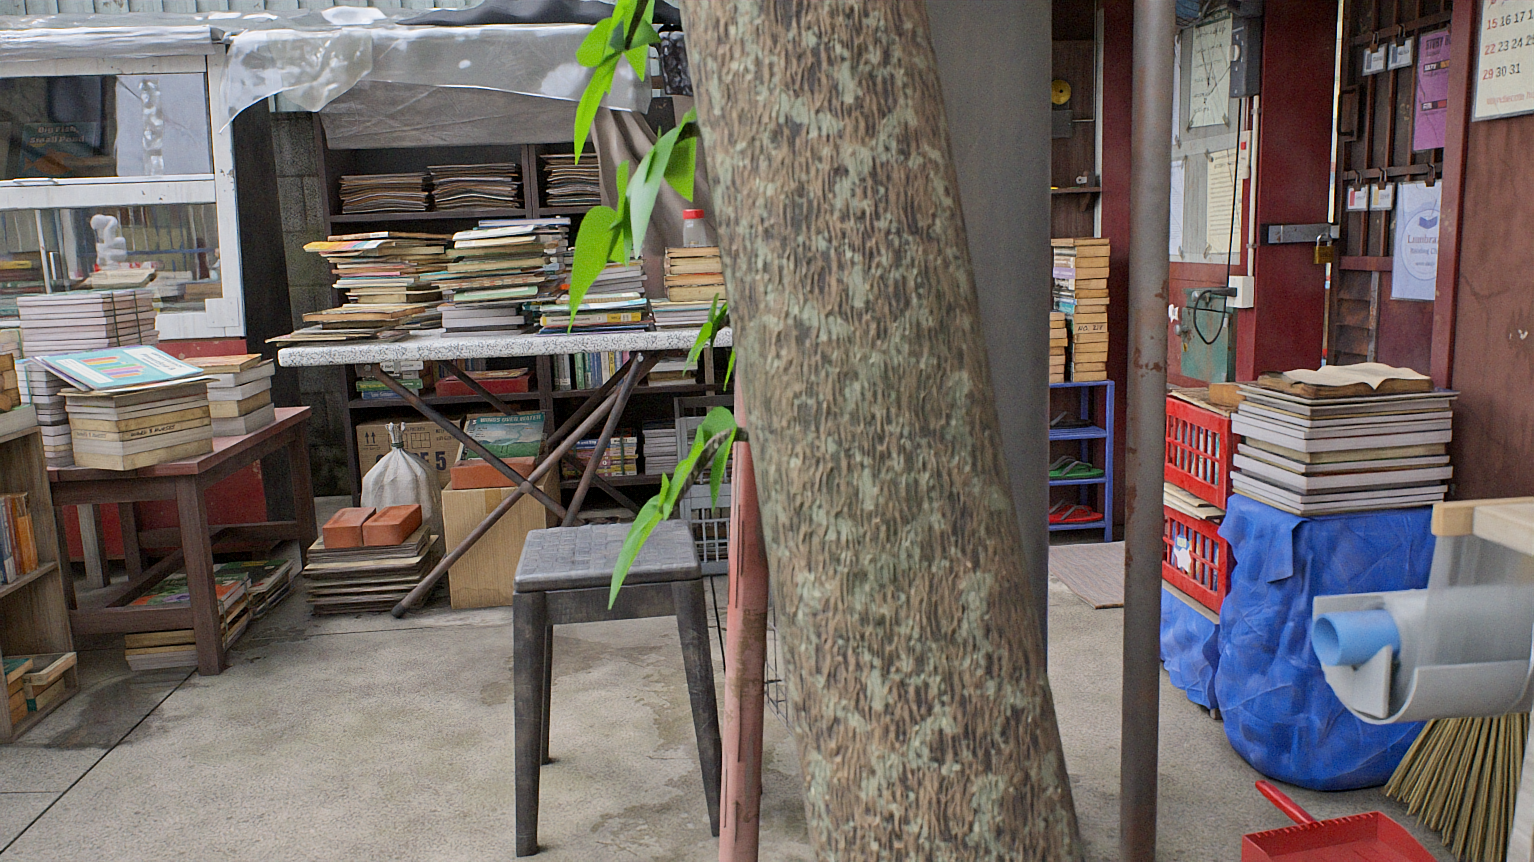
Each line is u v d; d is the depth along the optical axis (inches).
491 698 95.82
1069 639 104.24
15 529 94.20
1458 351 76.35
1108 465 133.23
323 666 104.66
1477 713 41.31
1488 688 40.10
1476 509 38.13
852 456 43.85
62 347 111.41
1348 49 98.00
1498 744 64.24
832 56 43.48
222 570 123.90
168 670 105.16
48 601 99.10
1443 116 86.40
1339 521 73.53
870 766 44.71
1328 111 99.12
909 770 44.12
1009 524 46.28
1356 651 41.65
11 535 93.42
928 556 43.78
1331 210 182.10
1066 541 136.17
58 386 99.44
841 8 43.65
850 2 43.78
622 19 49.86
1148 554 57.01
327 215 149.09
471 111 147.59
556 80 147.88
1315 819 71.75
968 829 43.94
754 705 62.96
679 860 69.85
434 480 132.72
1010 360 62.24
